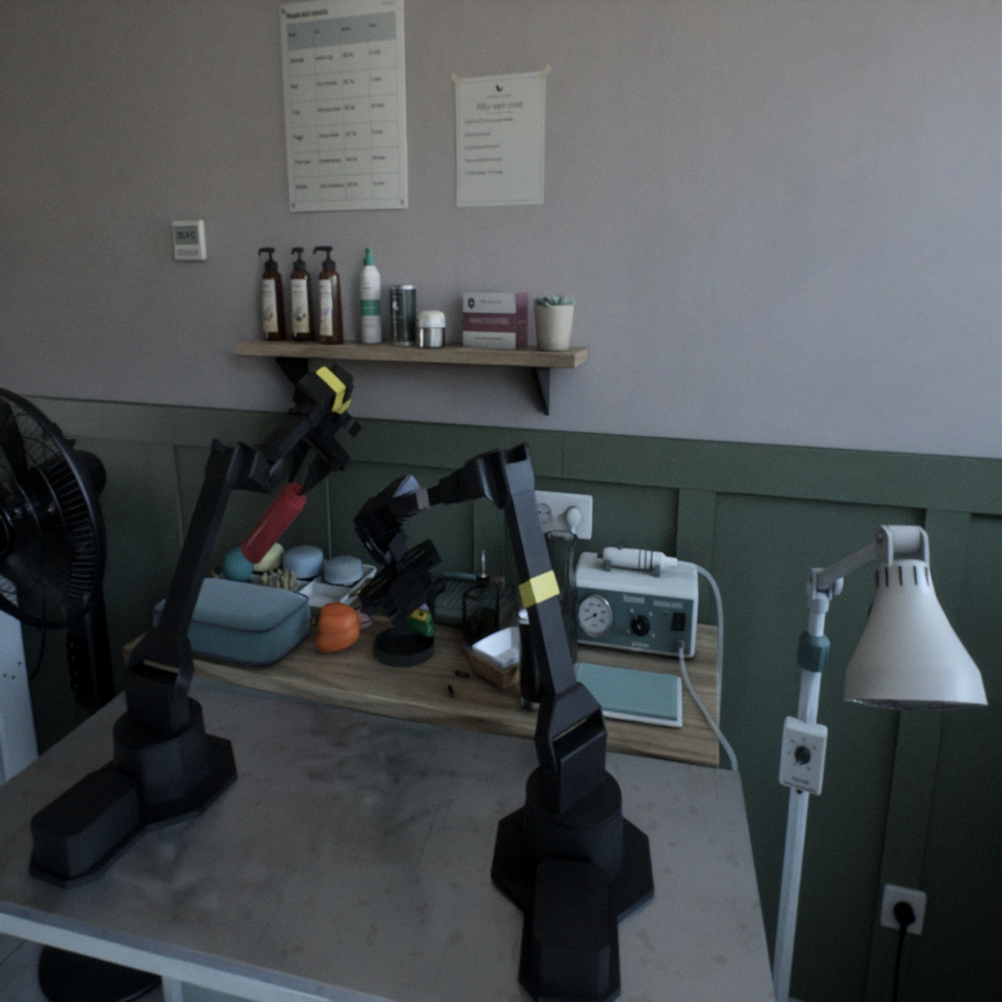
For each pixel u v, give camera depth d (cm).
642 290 150.2
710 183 142.5
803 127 135.7
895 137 131.5
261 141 170.9
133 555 207.8
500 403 164.5
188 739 103.2
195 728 104.5
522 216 155.1
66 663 223.4
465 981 77.1
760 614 155.1
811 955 165.9
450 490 93.8
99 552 148.4
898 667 90.3
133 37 176.4
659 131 143.6
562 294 155.5
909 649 90.8
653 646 140.6
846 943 162.8
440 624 155.5
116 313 193.6
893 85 130.1
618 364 154.6
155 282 187.8
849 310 139.0
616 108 145.3
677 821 99.5
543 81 148.6
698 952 80.3
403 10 154.9
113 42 178.4
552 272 155.3
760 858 165.4
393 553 118.9
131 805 96.4
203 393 189.6
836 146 134.6
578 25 144.6
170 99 176.4
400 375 171.0
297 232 172.4
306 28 162.0
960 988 156.6
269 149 170.7
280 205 172.5
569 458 160.8
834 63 132.3
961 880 152.3
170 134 178.2
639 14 140.8
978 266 131.2
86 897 87.5
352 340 171.4
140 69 177.5
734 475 150.4
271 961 79.3
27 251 199.1
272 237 174.8
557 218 152.9
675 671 136.9
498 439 165.2
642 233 148.1
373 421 174.4
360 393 175.2
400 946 81.1
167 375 192.1
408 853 94.1
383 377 172.5
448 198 159.4
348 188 165.9
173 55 174.0
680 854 93.8
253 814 101.0
